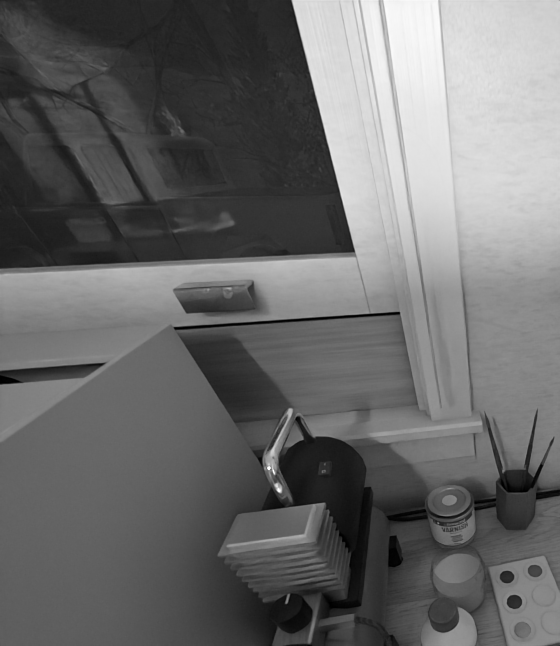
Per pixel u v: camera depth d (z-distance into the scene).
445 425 0.492
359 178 0.347
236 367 0.451
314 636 0.295
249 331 0.425
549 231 0.381
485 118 0.313
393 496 0.606
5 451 0.200
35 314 0.373
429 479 0.595
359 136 0.327
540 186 0.353
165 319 0.397
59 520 0.222
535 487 0.533
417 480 0.591
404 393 0.517
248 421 0.503
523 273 0.405
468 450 0.552
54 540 0.218
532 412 0.539
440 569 0.461
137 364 0.295
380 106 0.287
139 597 0.268
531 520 0.581
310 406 0.505
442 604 0.315
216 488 0.372
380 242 0.384
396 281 0.401
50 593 0.212
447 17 0.272
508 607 0.464
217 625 0.346
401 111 0.291
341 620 0.309
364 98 0.303
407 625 0.456
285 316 0.416
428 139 0.305
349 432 0.481
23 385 0.247
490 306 0.423
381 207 0.354
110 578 0.249
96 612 0.236
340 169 0.340
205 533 0.347
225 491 0.386
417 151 0.309
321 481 0.346
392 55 0.270
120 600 0.253
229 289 0.368
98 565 0.242
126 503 0.268
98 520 0.246
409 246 0.355
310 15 0.277
